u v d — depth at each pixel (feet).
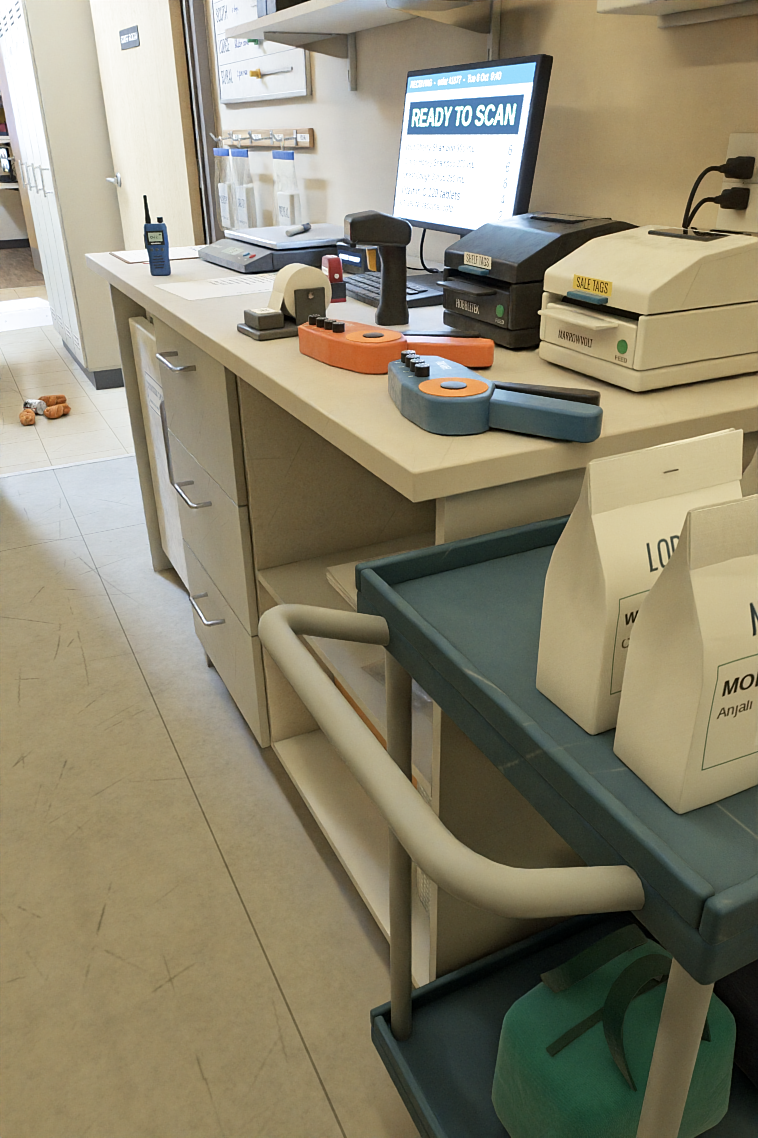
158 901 4.925
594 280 3.253
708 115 4.021
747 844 1.650
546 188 5.173
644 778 1.800
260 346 4.052
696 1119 2.929
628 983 2.725
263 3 6.207
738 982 3.158
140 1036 4.192
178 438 5.853
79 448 12.026
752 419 3.104
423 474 2.565
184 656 7.217
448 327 4.361
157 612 7.885
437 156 5.242
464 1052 3.408
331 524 5.092
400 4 4.944
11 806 5.642
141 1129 3.801
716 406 3.075
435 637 2.187
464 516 2.783
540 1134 2.830
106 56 12.315
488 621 2.408
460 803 3.353
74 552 9.045
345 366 3.615
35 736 6.293
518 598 2.522
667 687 1.699
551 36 4.852
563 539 1.894
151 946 4.654
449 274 4.197
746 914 1.448
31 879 5.086
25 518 9.867
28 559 8.915
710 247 3.143
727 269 3.133
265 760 6.009
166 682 6.881
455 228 5.144
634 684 1.780
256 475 4.747
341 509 5.081
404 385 2.959
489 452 2.684
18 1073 4.037
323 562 5.066
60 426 12.944
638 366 3.138
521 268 3.690
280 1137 3.760
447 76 5.069
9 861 5.215
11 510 10.084
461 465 2.613
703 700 1.611
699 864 1.608
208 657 7.025
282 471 4.808
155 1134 3.781
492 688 1.984
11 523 9.747
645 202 4.488
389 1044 3.360
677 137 4.210
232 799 5.665
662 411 3.033
